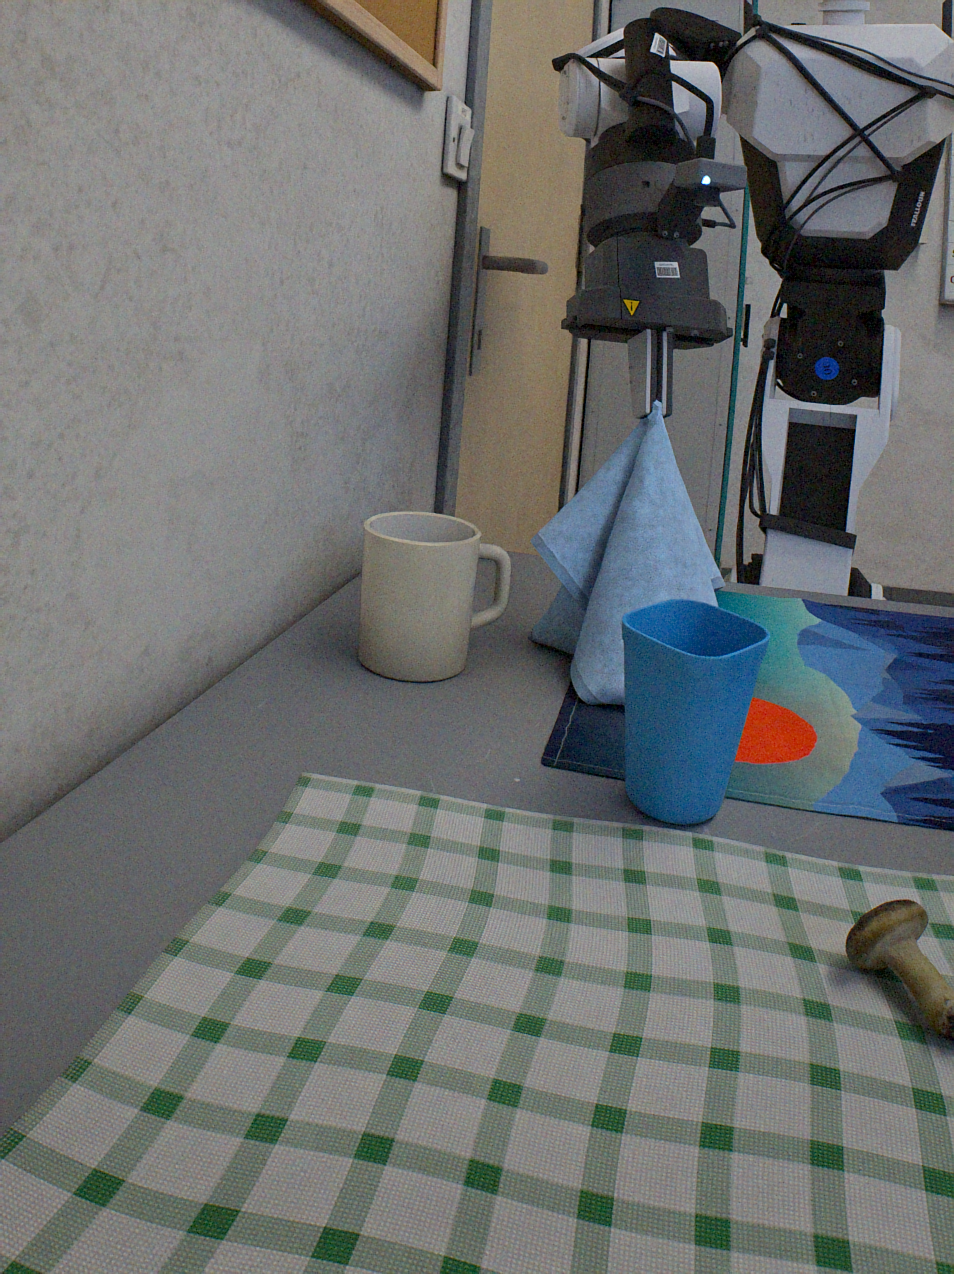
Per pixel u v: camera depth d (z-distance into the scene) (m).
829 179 1.063
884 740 0.514
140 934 0.322
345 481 0.777
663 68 0.672
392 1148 0.235
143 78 0.463
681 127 0.666
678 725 0.415
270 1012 0.288
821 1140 0.238
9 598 0.387
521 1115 0.250
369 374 0.817
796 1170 0.227
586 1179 0.226
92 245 0.434
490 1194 0.221
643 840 0.410
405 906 0.354
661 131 0.662
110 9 0.432
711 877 0.380
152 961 0.308
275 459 0.643
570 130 0.734
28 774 0.400
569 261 1.953
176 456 0.518
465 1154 0.234
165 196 0.491
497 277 1.288
